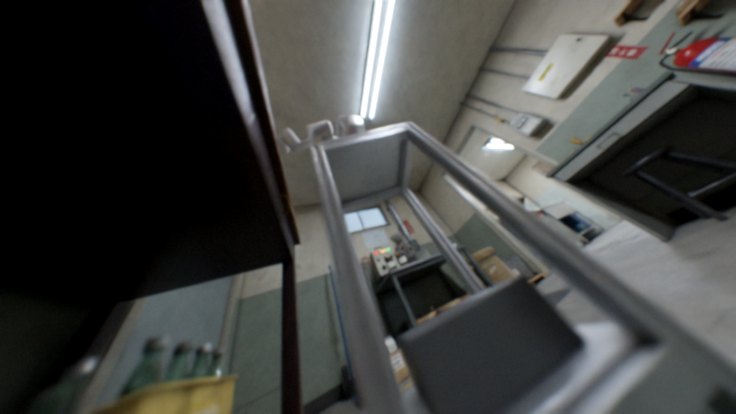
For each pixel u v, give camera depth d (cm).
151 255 49.3
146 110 28.2
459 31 180.0
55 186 30.5
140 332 74.7
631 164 125.2
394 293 203.1
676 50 101.3
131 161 32.2
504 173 497.9
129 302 61.8
